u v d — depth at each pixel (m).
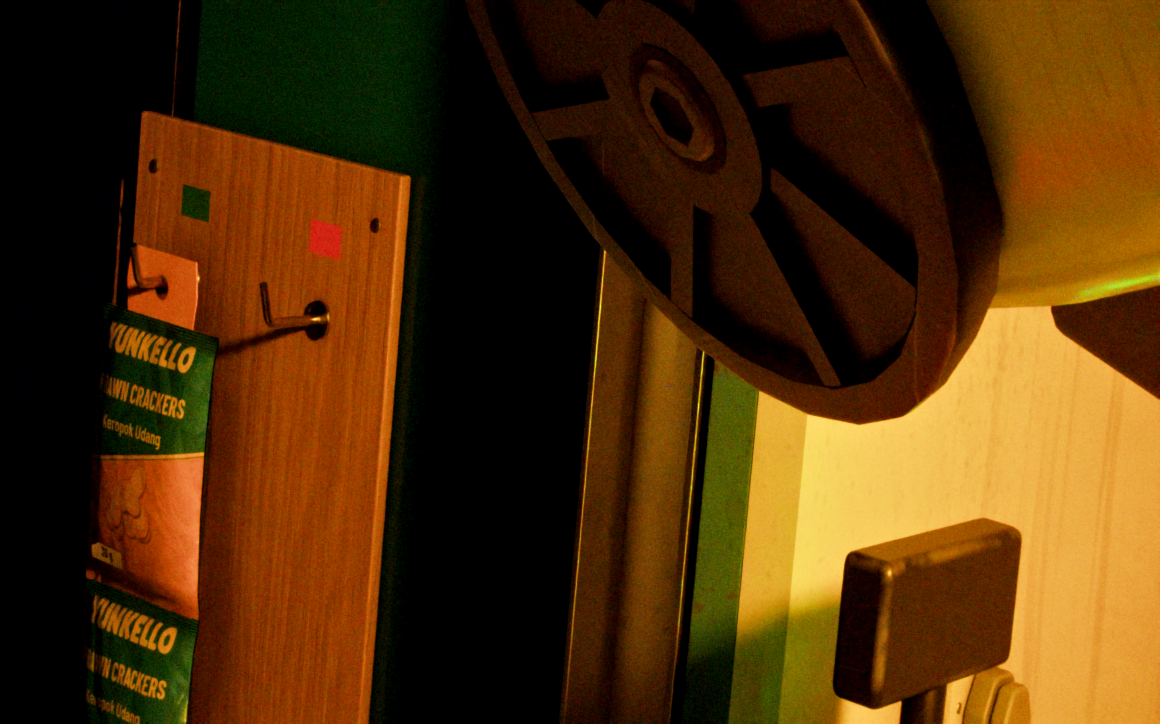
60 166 3.415
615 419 1.584
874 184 0.169
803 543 1.482
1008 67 0.157
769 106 0.172
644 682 1.604
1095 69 0.152
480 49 1.738
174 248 1.906
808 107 0.170
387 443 1.793
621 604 1.612
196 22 1.920
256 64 1.867
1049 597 1.777
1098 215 0.163
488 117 1.736
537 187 1.712
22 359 3.451
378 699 1.816
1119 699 1.906
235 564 1.879
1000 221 0.167
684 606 1.529
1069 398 1.760
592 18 0.180
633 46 0.177
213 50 1.894
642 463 1.599
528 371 1.722
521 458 1.729
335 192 1.805
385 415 1.787
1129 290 0.179
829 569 1.512
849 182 0.171
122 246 2.017
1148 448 1.888
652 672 1.599
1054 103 0.156
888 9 0.157
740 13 0.169
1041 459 1.736
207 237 1.885
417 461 1.786
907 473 1.577
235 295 1.869
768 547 1.486
